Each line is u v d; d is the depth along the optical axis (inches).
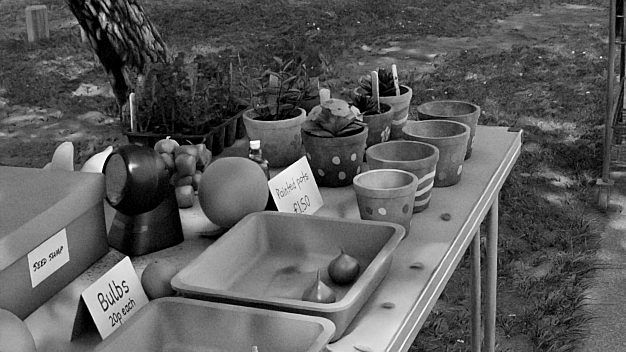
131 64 180.09
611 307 105.12
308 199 57.93
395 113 70.83
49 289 47.62
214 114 72.44
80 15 173.28
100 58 181.46
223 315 41.42
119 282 44.92
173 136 67.05
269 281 48.71
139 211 52.58
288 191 56.17
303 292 45.14
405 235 53.63
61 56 254.08
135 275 46.19
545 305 106.47
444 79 210.90
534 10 297.23
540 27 268.84
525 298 108.39
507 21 278.93
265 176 53.72
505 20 280.60
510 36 256.68
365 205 52.80
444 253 51.71
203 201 52.74
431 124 63.83
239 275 49.37
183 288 43.43
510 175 148.83
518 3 311.10
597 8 300.07
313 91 70.92
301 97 66.63
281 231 51.90
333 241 50.95
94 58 248.85
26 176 51.96
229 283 48.41
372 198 52.25
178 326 42.30
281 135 65.46
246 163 52.87
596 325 101.33
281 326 40.53
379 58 233.79
